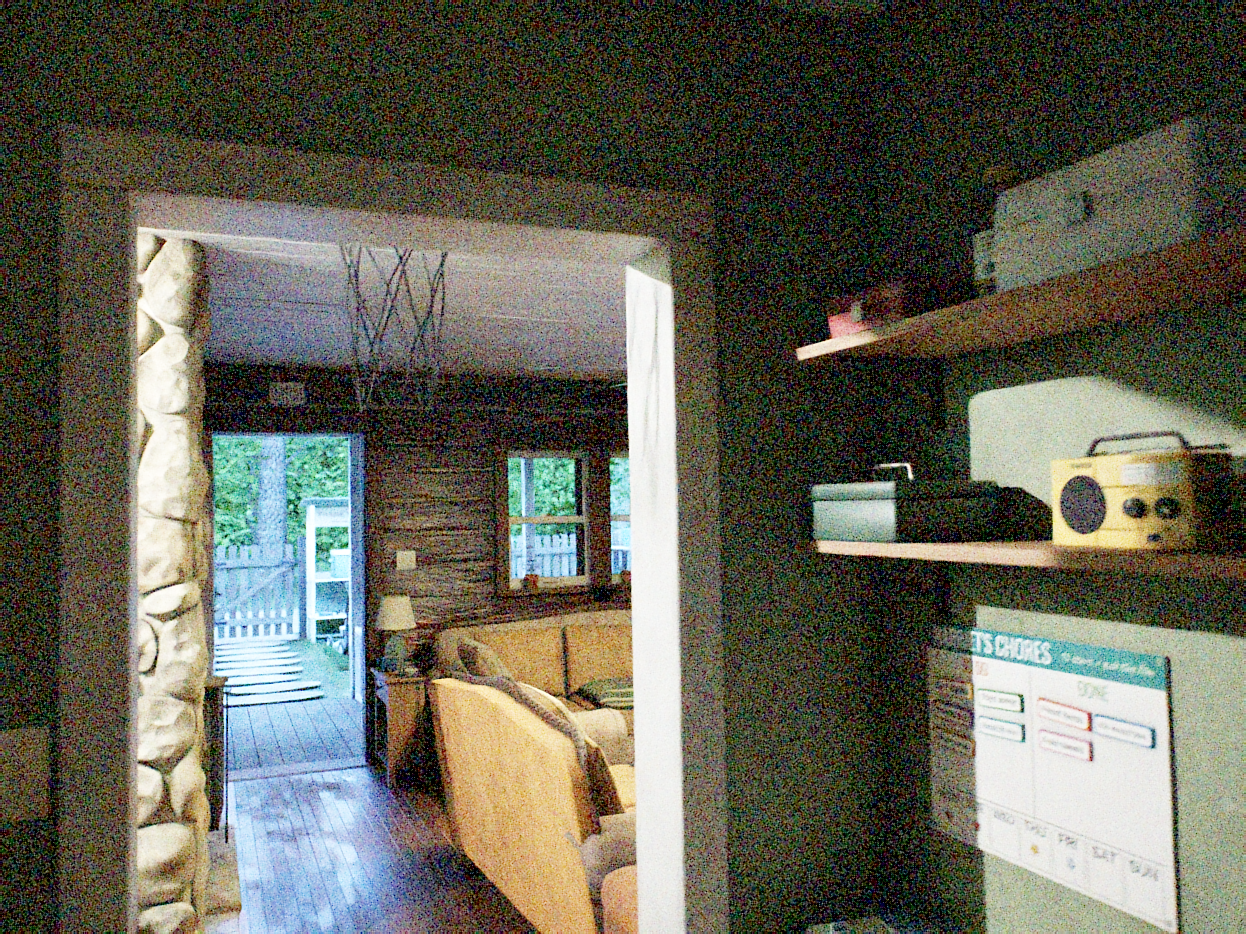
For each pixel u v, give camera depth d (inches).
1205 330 47.09
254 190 54.78
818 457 68.37
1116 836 51.48
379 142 58.16
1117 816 51.42
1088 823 53.09
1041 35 56.23
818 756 67.40
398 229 60.58
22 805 50.04
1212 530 42.67
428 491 254.07
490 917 153.48
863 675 69.00
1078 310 47.77
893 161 68.22
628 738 224.65
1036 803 56.38
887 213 68.82
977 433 60.88
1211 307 46.81
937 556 52.24
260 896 163.75
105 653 51.22
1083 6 53.57
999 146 59.17
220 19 55.21
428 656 252.41
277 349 216.75
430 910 156.60
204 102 54.73
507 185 60.15
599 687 230.31
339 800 216.69
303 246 132.56
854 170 70.43
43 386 51.31
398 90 58.70
